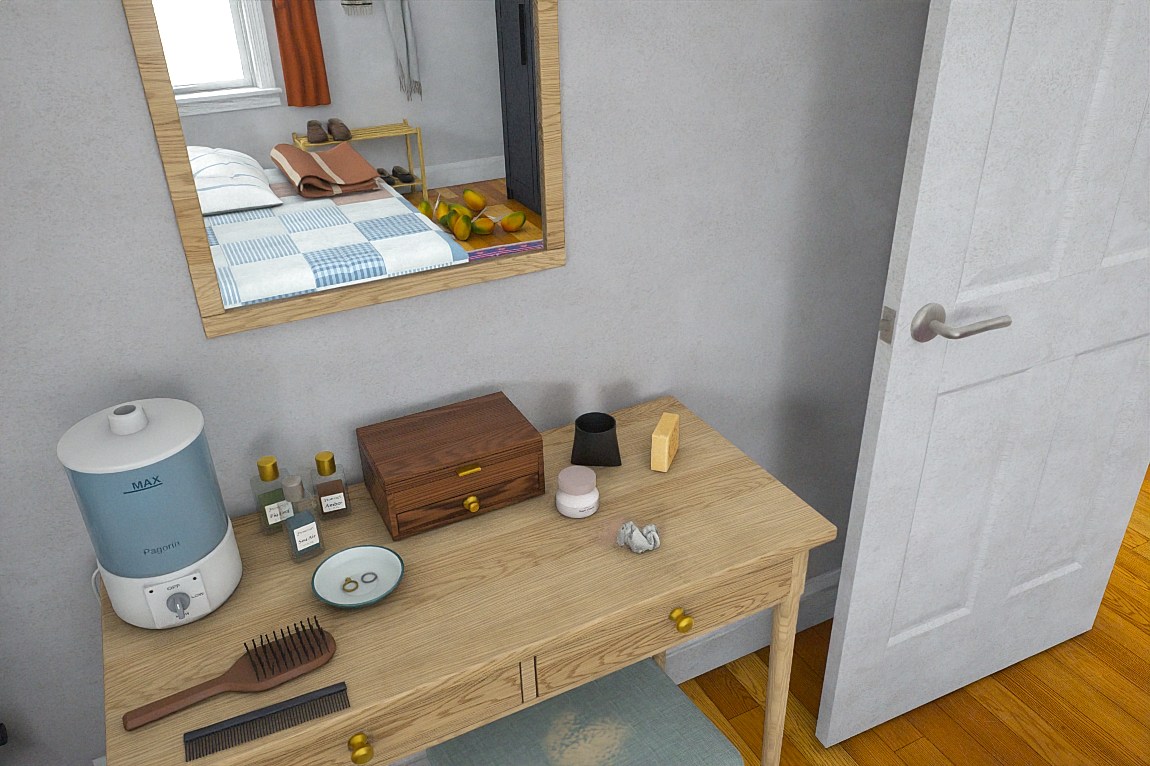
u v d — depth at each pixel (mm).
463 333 1327
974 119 1196
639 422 1462
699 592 1171
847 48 1426
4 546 1151
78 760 1338
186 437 994
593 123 1277
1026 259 1370
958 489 1563
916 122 1189
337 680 987
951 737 1786
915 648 1733
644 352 1503
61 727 1301
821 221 1560
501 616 1070
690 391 1590
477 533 1213
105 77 982
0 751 1273
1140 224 1452
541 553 1172
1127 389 1658
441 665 1003
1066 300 1453
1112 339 1556
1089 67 1248
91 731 1327
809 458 1824
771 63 1372
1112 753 1743
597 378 1480
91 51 966
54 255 1034
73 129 989
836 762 1741
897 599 1644
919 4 1454
